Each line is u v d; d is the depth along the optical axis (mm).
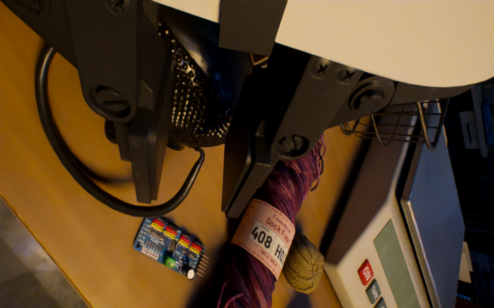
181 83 105
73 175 159
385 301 344
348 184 390
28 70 156
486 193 4161
